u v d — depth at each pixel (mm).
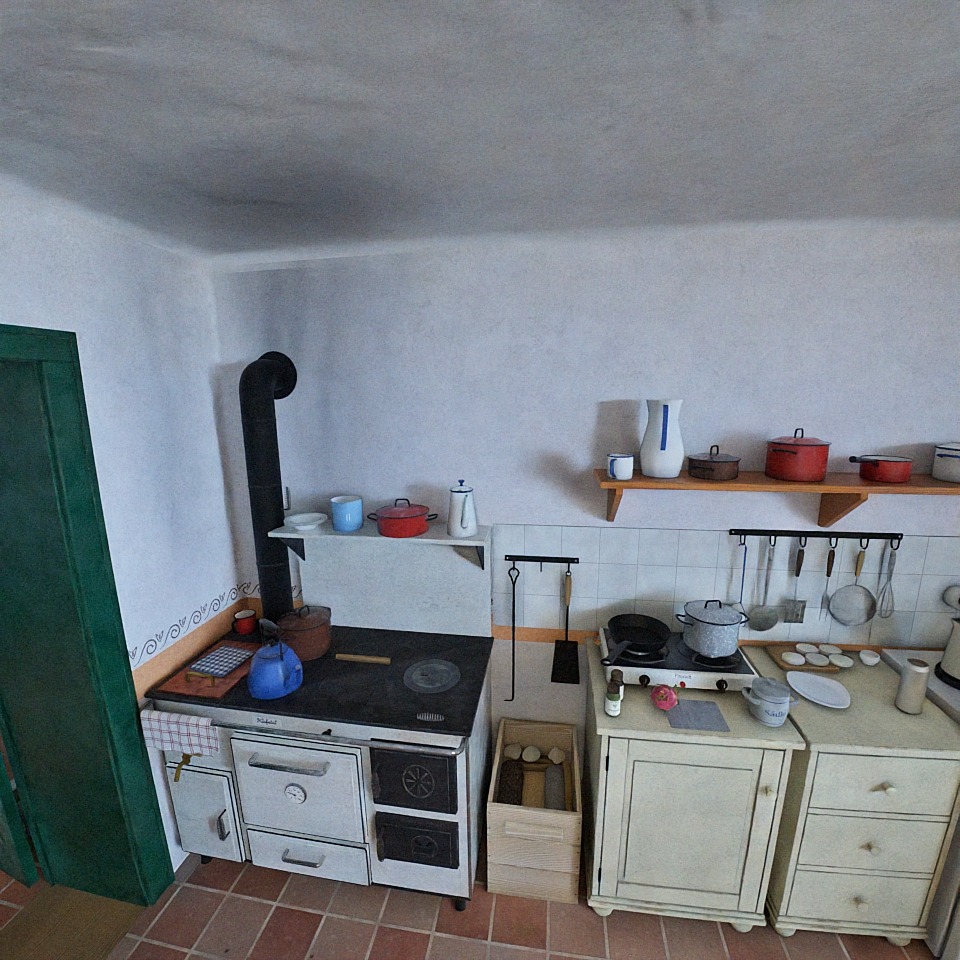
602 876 1504
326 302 1823
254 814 1568
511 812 1571
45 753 1506
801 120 920
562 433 1778
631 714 1428
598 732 1377
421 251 1718
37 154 994
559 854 1574
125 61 726
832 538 1687
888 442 1604
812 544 1702
